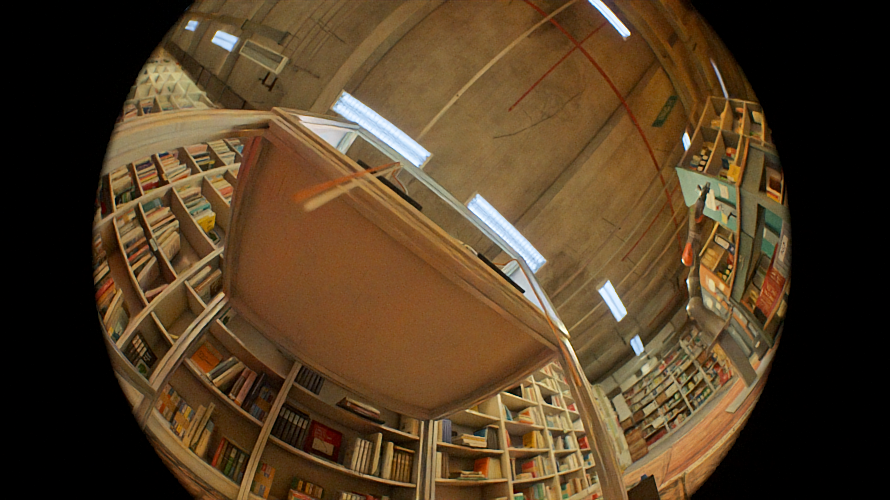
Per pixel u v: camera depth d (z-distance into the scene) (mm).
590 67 1966
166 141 98
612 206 2896
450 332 640
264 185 454
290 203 478
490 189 2901
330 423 893
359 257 539
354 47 2002
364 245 525
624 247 3198
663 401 2606
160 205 514
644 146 2380
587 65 1960
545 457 1350
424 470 607
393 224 462
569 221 3047
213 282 734
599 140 2297
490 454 1163
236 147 1462
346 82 2008
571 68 2035
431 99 2403
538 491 914
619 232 3080
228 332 646
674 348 3325
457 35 1963
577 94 2212
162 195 545
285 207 482
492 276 554
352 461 649
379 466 705
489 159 2729
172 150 729
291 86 2174
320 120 579
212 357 598
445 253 476
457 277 501
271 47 1744
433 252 487
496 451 1133
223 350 699
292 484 416
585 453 1802
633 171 2602
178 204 680
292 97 2261
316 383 875
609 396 4436
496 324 625
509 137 2588
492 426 1350
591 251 3251
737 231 366
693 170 1077
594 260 3323
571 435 1803
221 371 497
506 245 1165
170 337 339
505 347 671
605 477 194
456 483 844
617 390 4339
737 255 413
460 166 2782
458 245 530
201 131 174
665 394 2643
